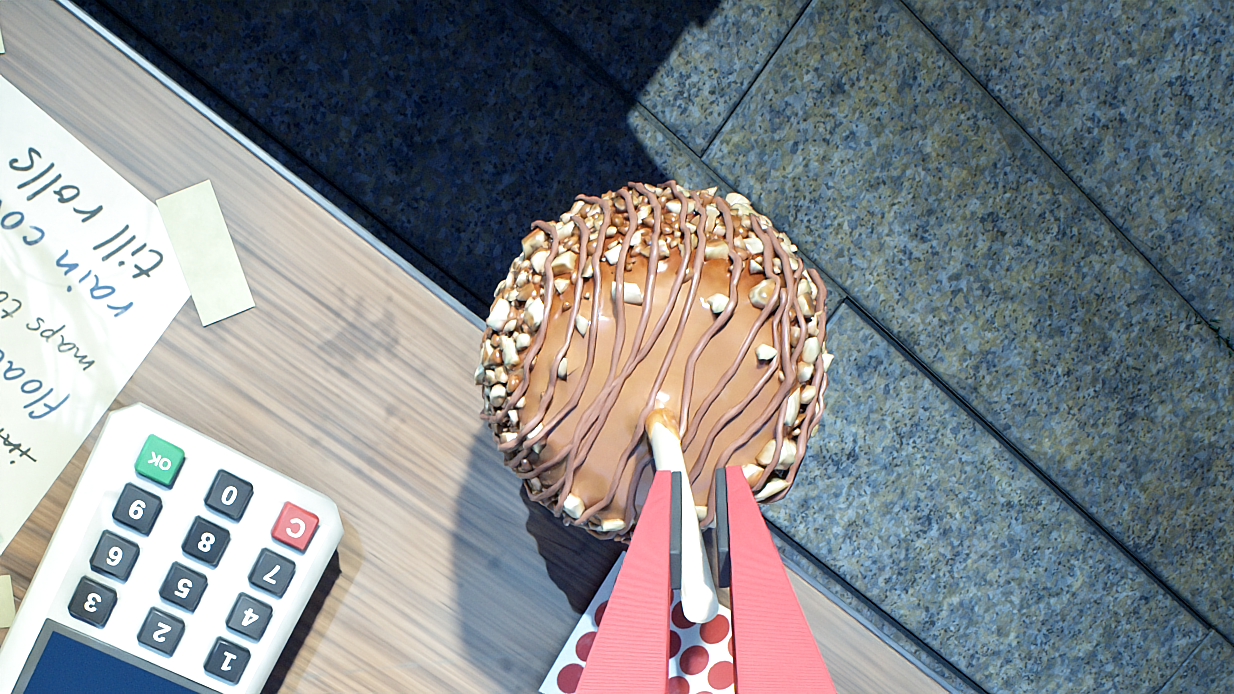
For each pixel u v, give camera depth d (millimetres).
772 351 299
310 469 420
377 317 407
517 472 348
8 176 372
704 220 302
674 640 467
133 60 369
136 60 369
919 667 494
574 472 325
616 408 310
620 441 315
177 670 406
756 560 211
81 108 370
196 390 404
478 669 457
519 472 346
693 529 248
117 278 388
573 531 446
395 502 430
